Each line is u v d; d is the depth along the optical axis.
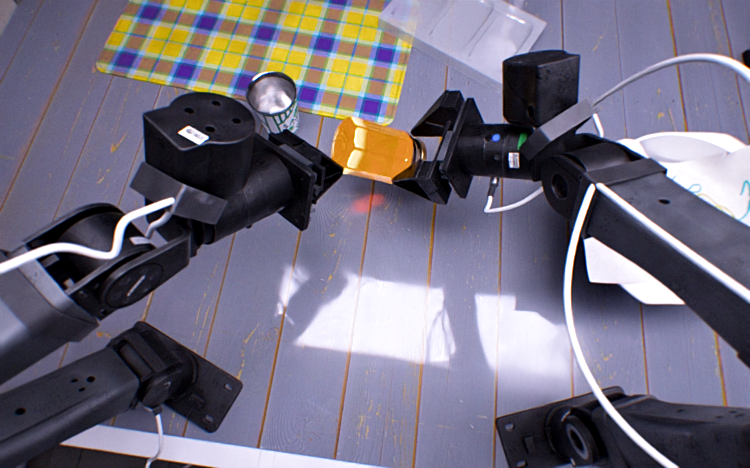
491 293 0.619
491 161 0.446
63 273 0.292
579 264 0.634
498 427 0.550
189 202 0.281
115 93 0.737
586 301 0.615
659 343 0.595
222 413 0.555
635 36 0.780
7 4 1.956
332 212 0.662
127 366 0.429
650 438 0.340
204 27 0.782
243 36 0.775
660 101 0.732
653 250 0.277
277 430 0.557
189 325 0.603
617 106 0.728
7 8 1.948
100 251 0.274
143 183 0.288
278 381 0.578
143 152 0.697
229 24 0.785
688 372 0.582
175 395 0.540
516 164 0.430
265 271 0.630
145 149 0.286
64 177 0.682
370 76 0.745
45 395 0.365
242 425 0.559
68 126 0.714
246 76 0.745
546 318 0.607
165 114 0.274
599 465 0.444
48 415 0.354
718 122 0.718
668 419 0.332
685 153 0.584
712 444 0.277
